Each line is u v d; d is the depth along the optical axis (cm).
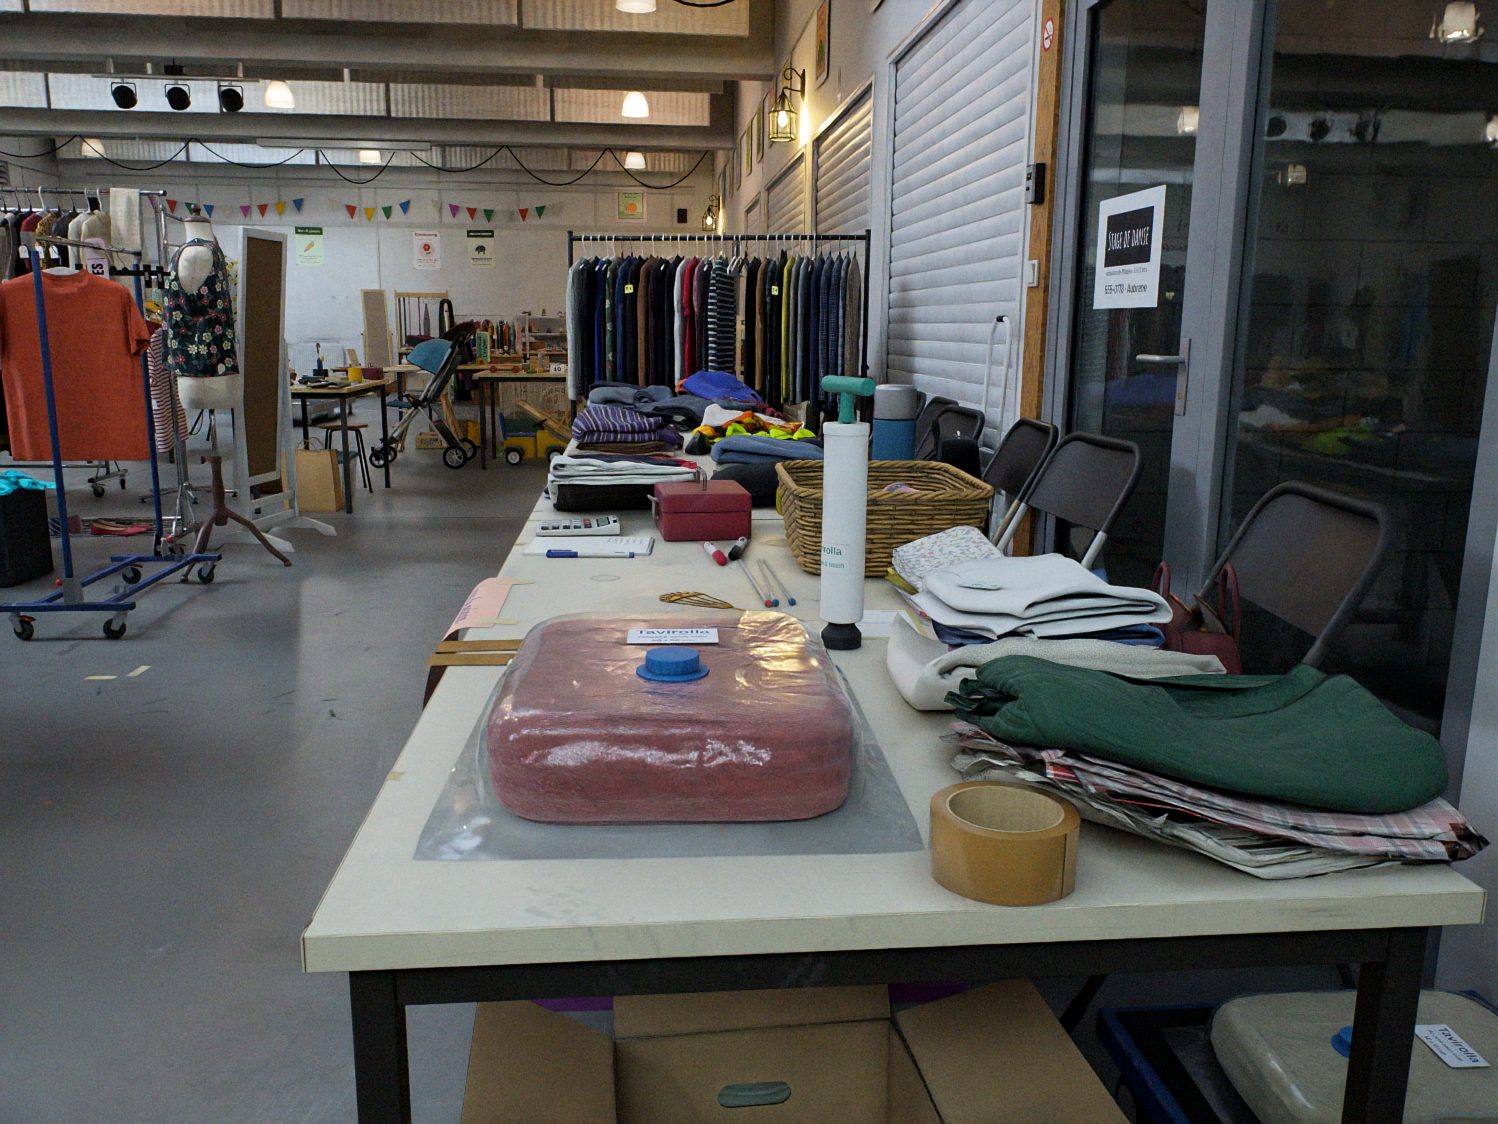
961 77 470.7
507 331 1298.3
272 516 601.4
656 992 79.3
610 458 274.1
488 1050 121.4
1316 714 95.1
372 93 1338.8
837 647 140.2
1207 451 266.0
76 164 1787.9
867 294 564.6
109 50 1001.9
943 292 501.0
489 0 925.3
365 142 1459.4
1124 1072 158.9
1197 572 271.3
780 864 84.4
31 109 1414.0
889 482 216.4
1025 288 387.0
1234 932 80.2
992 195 435.9
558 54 1036.6
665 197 1879.7
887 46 592.0
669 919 76.5
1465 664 183.8
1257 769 83.8
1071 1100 120.8
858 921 77.3
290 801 278.9
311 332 1868.7
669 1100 139.3
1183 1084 150.8
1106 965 82.2
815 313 546.7
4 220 514.9
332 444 1088.7
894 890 80.7
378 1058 78.3
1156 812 91.6
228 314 510.5
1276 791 82.8
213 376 506.4
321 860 248.6
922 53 533.2
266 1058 181.7
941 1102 125.0
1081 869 84.1
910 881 82.0
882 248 604.7
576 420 315.7
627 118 1370.4
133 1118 167.7
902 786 99.0
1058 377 360.4
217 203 1817.8
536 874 82.5
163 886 236.5
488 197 1854.1
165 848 253.5
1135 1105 161.5
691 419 431.0
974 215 455.5
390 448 948.2
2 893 233.0
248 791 284.6
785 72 969.8
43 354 398.7
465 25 1033.0
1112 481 284.1
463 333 912.5
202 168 1805.9
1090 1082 122.6
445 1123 167.3
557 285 1890.6
